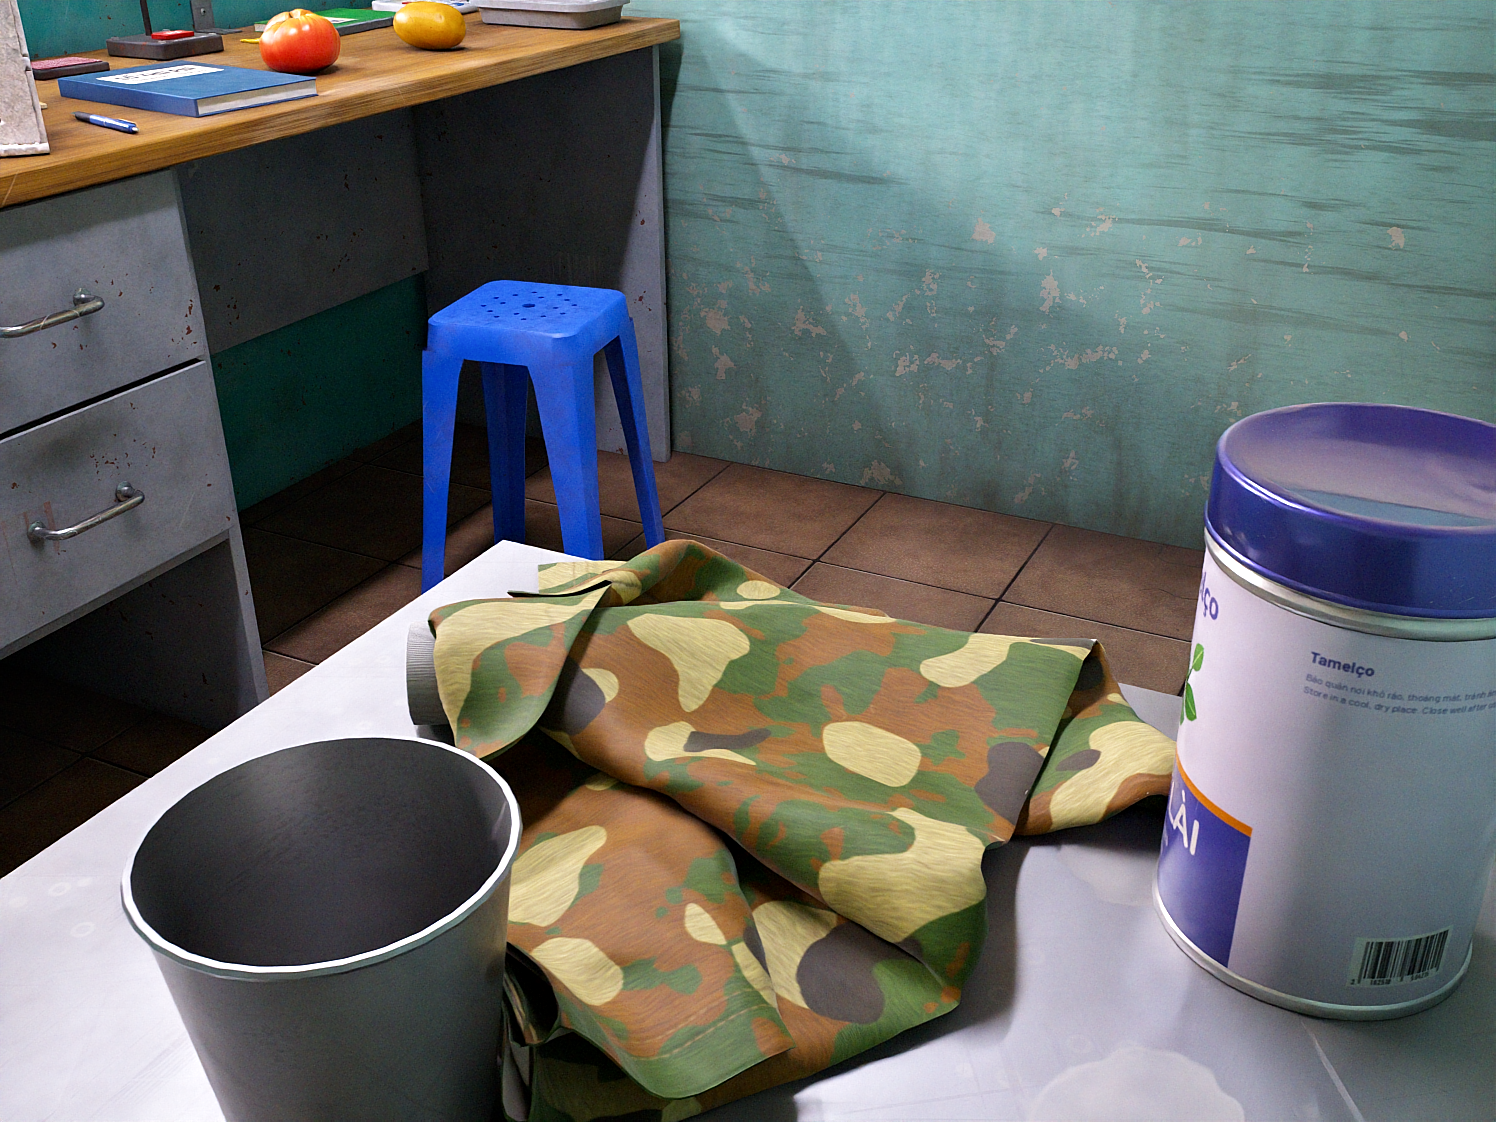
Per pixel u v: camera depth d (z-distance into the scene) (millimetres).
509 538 2398
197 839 304
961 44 2210
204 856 306
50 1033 345
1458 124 1962
